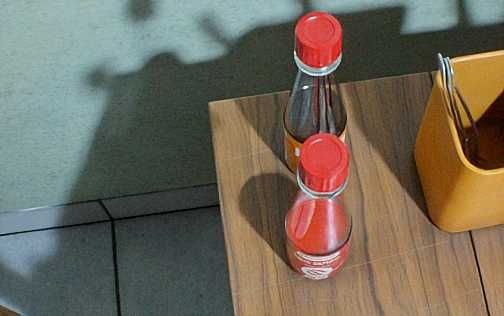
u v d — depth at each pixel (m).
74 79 0.910
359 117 0.580
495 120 0.557
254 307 0.526
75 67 0.886
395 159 0.564
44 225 1.345
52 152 1.082
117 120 1.021
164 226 1.351
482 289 0.523
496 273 0.523
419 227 0.541
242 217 0.553
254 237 0.546
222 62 0.921
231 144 0.577
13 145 1.045
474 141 0.492
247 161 0.571
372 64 0.970
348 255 0.536
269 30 0.869
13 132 1.011
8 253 1.349
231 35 0.869
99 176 1.180
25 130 1.010
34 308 1.304
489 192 0.461
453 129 0.445
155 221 1.356
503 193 0.468
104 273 1.323
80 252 1.342
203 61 0.913
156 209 1.341
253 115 0.586
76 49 0.851
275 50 0.911
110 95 0.957
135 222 1.358
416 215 0.545
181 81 0.949
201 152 1.148
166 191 1.271
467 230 0.531
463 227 0.522
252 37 0.878
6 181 1.152
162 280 1.311
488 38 0.942
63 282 1.321
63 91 0.932
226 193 0.561
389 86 0.589
